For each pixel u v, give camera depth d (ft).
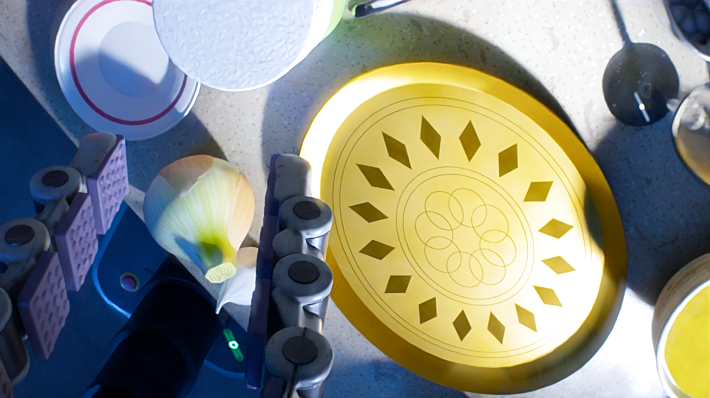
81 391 5.655
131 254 4.092
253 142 1.468
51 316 0.462
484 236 1.500
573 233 1.480
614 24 1.297
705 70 1.314
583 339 1.570
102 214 0.571
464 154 1.426
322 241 0.552
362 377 1.703
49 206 0.509
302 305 0.480
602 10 1.288
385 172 1.458
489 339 1.611
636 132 1.385
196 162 1.326
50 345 0.464
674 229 1.468
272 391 0.402
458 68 1.304
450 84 1.368
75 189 0.525
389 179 1.464
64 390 5.675
